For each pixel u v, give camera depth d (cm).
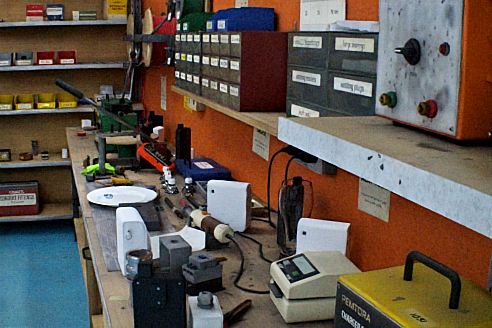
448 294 67.5
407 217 121.5
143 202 183.7
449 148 55.4
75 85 439.7
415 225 118.8
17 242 406.4
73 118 444.3
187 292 126.1
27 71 426.1
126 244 131.8
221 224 150.6
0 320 290.0
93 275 261.8
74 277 351.6
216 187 166.4
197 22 225.7
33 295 322.9
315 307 112.8
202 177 219.7
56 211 428.6
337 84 112.6
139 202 183.6
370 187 135.6
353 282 71.3
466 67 53.4
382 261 131.7
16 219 409.8
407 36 62.1
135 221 131.2
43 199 449.3
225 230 148.4
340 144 58.2
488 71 54.2
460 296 66.8
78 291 332.2
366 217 138.0
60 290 332.0
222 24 182.1
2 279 341.6
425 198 45.0
